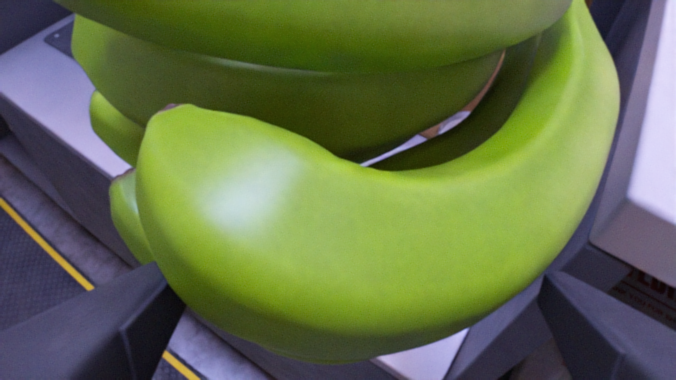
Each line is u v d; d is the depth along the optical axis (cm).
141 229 11.0
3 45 61.6
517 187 8.6
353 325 7.0
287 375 68.4
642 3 32.3
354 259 7.0
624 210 13.1
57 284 96.5
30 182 116.0
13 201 111.7
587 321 8.0
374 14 7.8
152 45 11.6
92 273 100.0
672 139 14.3
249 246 6.7
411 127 12.9
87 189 62.4
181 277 7.4
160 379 85.1
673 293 49.6
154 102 12.2
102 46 12.2
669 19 19.9
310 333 7.2
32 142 66.0
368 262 7.1
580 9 12.6
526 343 21.6
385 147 16.8
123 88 12.4
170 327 9.0
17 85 57.3
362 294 6.9
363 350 8.0
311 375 57.4
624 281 50.5
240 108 11.9
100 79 12.7
